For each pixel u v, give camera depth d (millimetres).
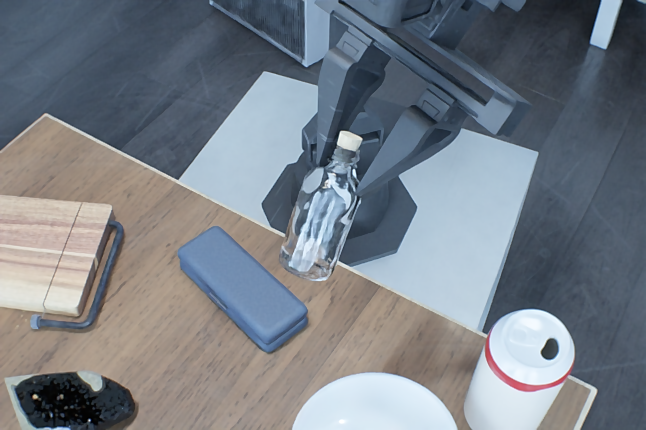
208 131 2068
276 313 763
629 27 2443
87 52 2313
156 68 2253
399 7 361
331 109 483
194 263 805
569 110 2144
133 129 2075
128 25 2406
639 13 2506
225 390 746
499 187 1114
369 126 952
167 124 2087
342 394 698
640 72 2277
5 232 849
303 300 818
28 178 935
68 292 795
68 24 2420
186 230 881
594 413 1515
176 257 855
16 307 798
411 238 1049
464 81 2219
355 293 825
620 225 1857
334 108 481
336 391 691
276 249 864
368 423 708
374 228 1040
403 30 2384
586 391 743
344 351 777
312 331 793
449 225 1065
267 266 848
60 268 816
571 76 2249
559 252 1799
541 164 1996
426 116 445
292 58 2281
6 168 947
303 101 1235
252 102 1233
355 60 469
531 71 2259
